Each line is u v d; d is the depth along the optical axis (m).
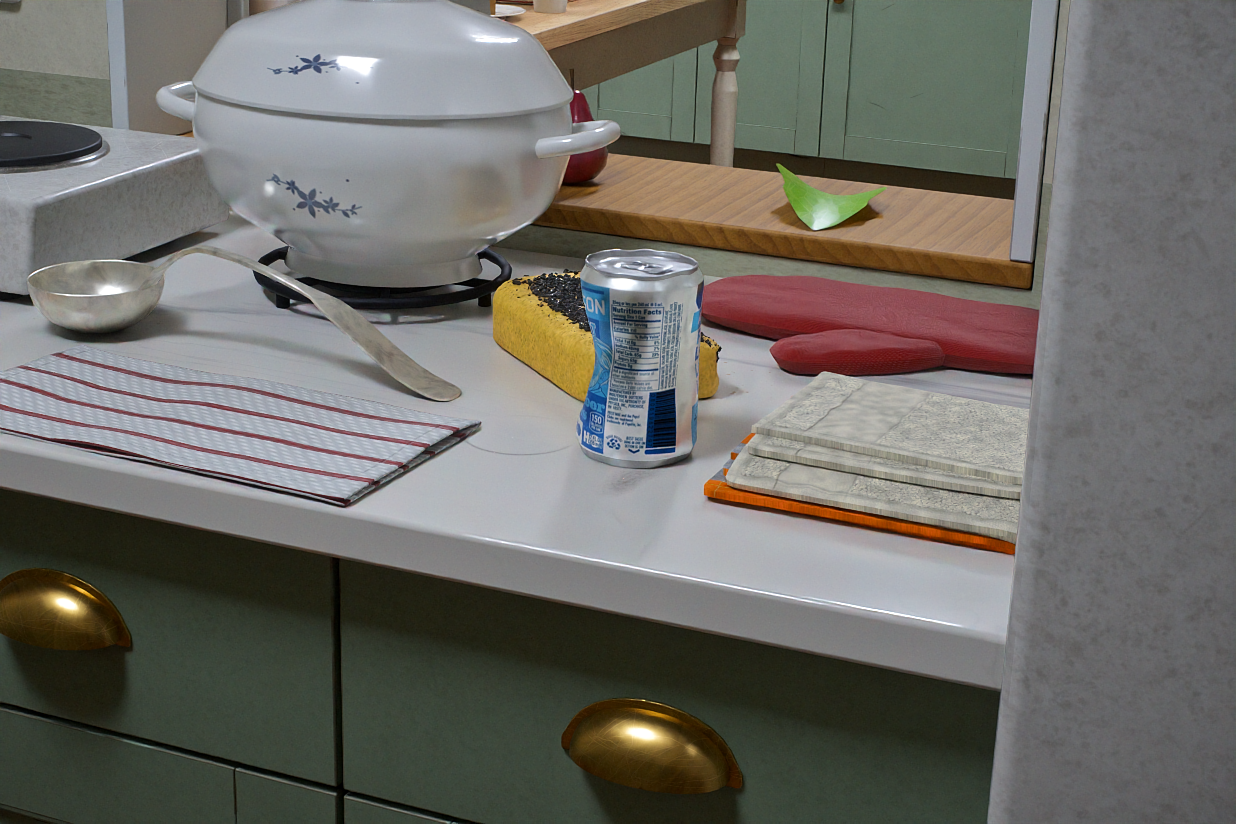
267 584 1.146
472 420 1.203
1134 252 0.740
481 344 1.367
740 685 1.045
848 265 1.517
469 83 1.343
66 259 1.447
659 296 1.116
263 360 1.320
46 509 1.194
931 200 1.639
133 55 1.716
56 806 1.264
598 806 1.102
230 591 1.158
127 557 1.181
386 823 1.163
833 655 0.989
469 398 1.259
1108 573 0.781
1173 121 0.721
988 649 0.955
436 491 1.108
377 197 1.351
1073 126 0.737
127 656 1.203
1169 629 0.777
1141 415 0.757
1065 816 0.818
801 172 5.771
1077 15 0.726
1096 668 0.794
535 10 3.773
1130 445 0.762
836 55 5.563
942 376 1.330
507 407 1.245
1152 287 0.742
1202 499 0.757
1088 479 0.773
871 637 0.977
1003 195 5.562
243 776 1.195
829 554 1.040
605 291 1.121
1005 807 0.828
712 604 1.006
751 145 5.737
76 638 1.185
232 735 1.189
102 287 1.407
